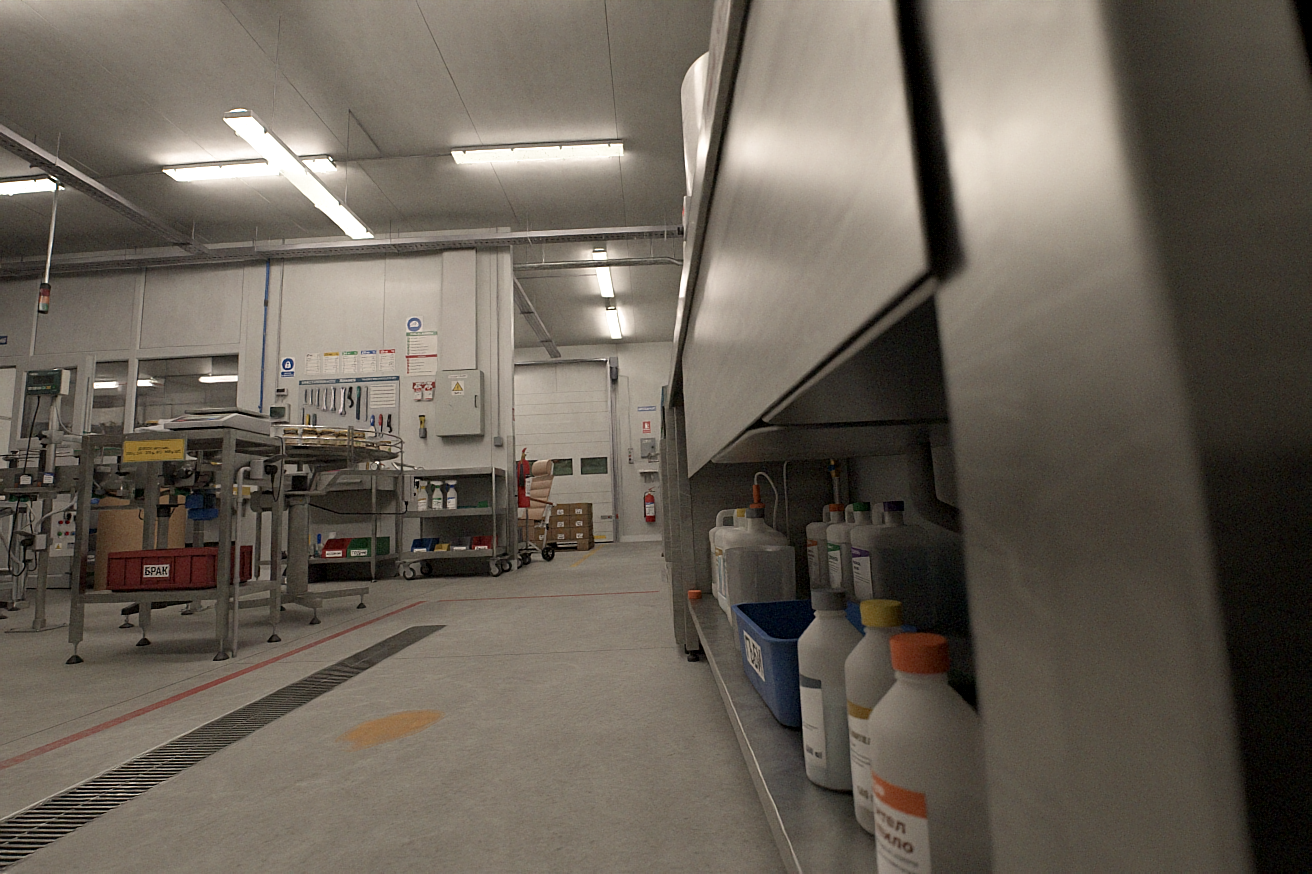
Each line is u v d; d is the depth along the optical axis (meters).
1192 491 0.078
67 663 2.063
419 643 2.264
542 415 9.428
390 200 4.980
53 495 2.940
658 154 4.525
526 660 1.933
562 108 3.949
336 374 5.371
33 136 3.849
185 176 4.369
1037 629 0.133
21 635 2.680
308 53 3.342
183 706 1.541
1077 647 0.100
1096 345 0.093
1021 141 0.108
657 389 9.532
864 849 0.455
